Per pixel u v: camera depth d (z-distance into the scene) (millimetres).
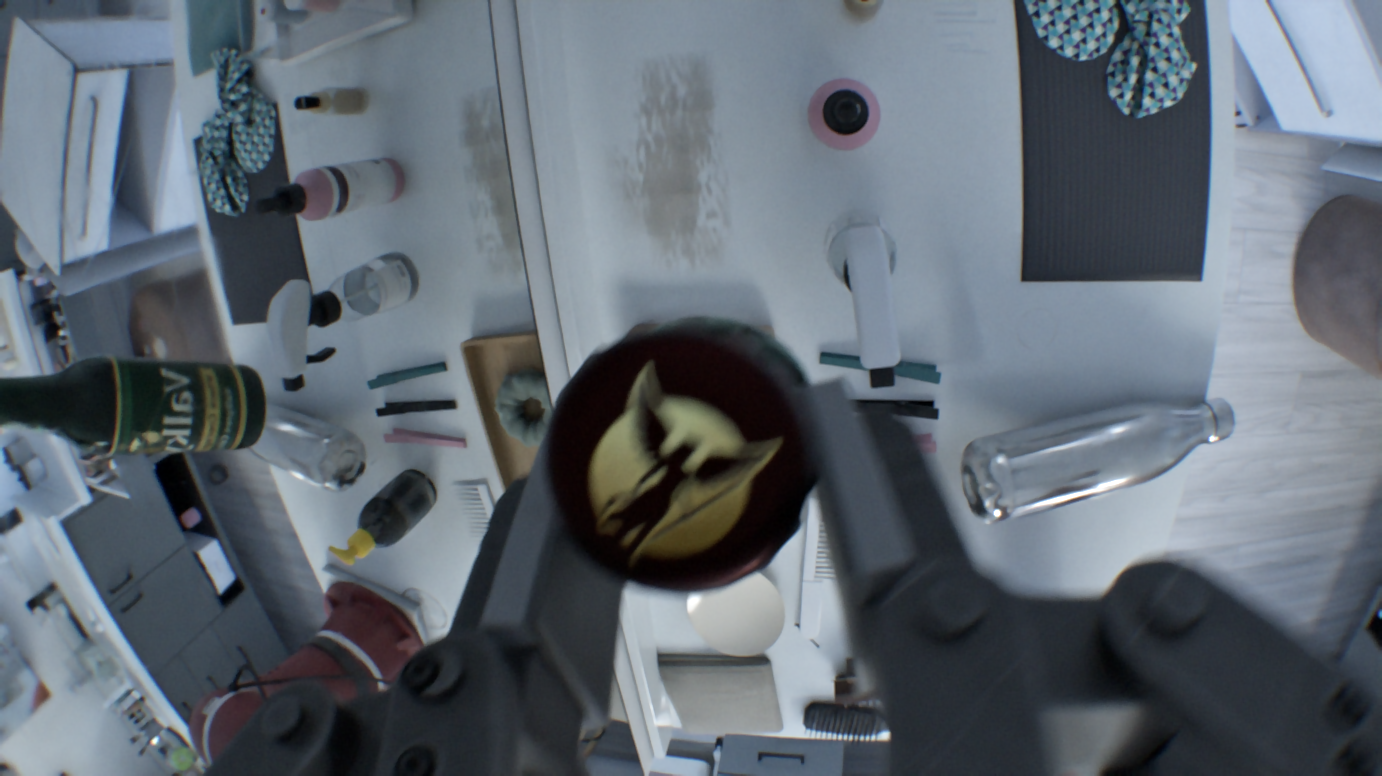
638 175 549
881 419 78
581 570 72
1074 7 405
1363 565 1284
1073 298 502
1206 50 384
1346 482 1222
